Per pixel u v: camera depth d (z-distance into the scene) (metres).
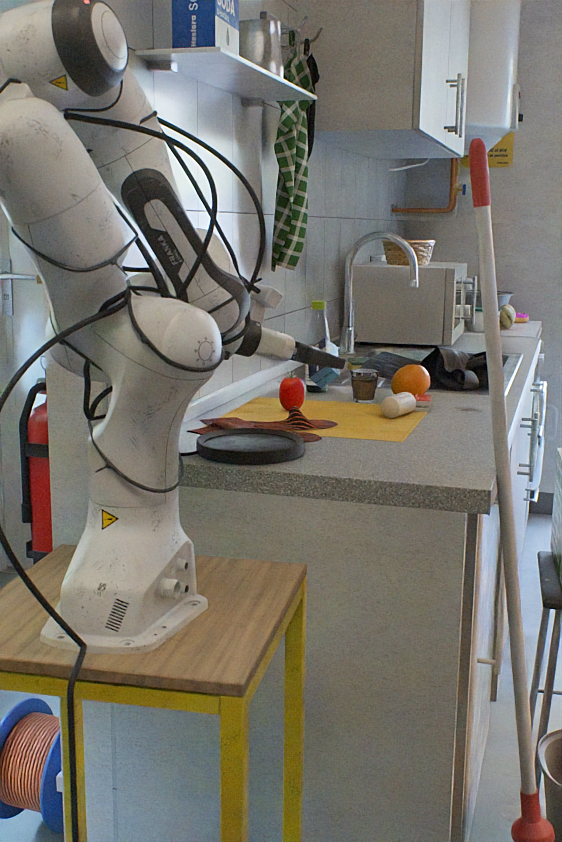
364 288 3.016
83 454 1.574
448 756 1.488
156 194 1.166
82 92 1.012
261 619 1.168
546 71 3.847
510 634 1.534
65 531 1.612
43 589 1.257
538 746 1.796
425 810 1.517
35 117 0.967
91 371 1.144
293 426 1.794
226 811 1.038
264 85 1.873
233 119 2.016
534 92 3.875
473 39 3.430
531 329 3.621
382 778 1.528
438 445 1.672
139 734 1.646
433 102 2.549
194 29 1.557
